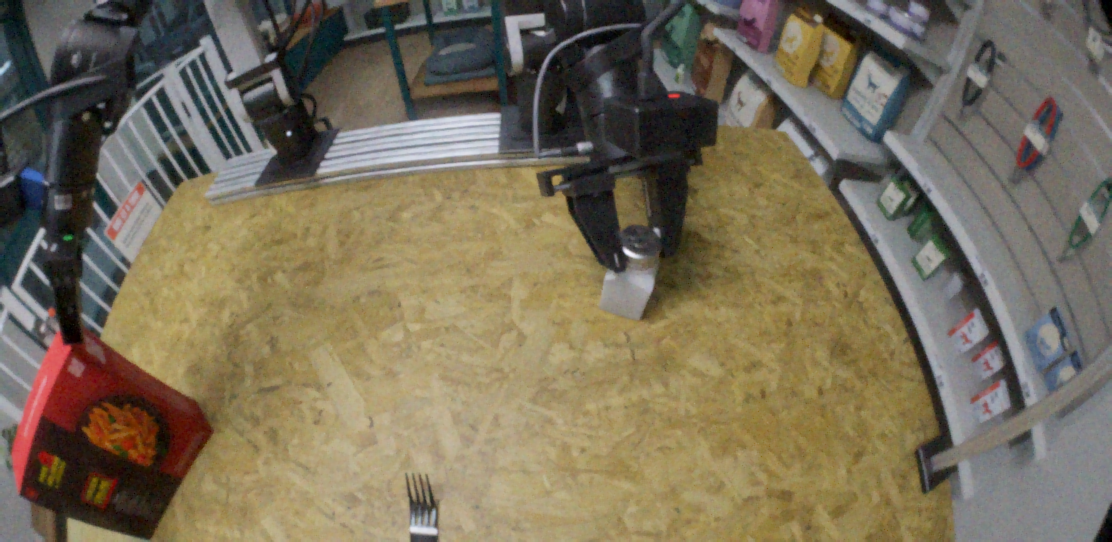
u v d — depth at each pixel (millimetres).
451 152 511
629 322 380
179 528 214
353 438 309
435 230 463
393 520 265
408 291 409
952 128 584
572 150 292
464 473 294
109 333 359
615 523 264
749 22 1203
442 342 371
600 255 331
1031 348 286
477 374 351
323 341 371
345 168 508
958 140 571
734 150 559
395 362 358
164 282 425
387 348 367
